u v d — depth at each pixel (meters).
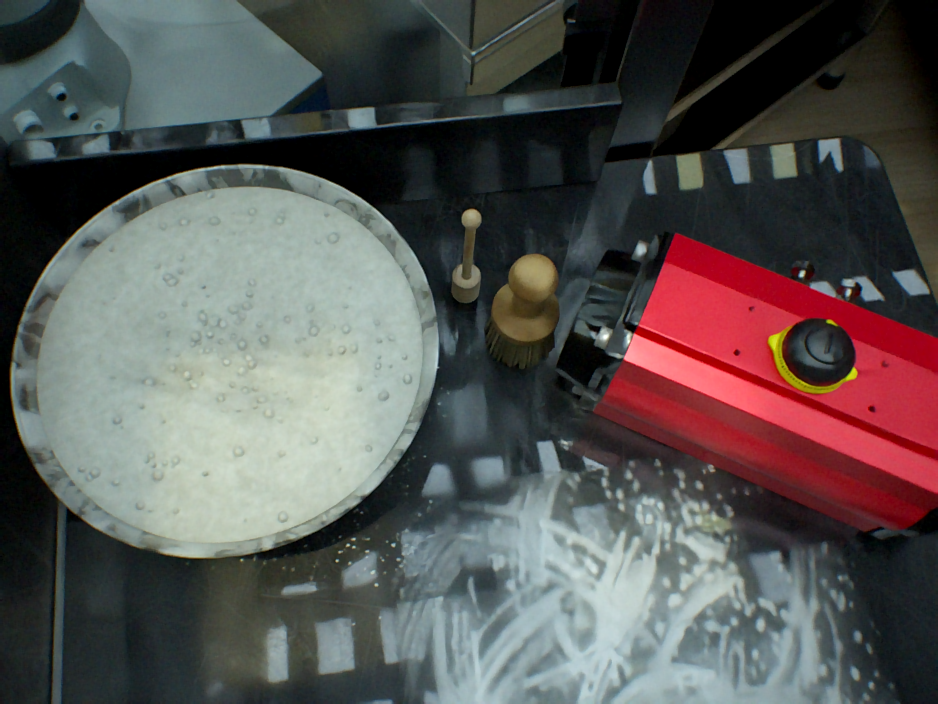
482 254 0.622
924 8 1.639
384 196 0.624
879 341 0.492
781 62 1.584
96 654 0.511
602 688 0.513
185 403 0.495
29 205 0.557
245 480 0.478
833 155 0.665
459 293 0.594
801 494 0.544
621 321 0.491
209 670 0.510
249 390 0.515
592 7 0.530
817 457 0.484
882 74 1.796
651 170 0.654
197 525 0.470
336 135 0.547
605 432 0.574
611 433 0.574
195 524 0.471
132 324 0.523
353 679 0.511
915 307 0.618
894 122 1.750
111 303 0.521
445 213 0.634
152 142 0.537
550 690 0.512
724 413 0.486
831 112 1.754
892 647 0.529
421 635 0.522
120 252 0.533
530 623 0.527
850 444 0.468
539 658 0.519
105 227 0.531
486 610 0.529
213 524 0.471
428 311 0.514
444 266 0.617
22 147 0.532
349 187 0.606
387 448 0.491
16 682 0.462
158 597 0.525
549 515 0.552
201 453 0.484
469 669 0.515
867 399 0.470
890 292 0.622
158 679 0.507
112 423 0.491
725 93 1.552
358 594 0.529
